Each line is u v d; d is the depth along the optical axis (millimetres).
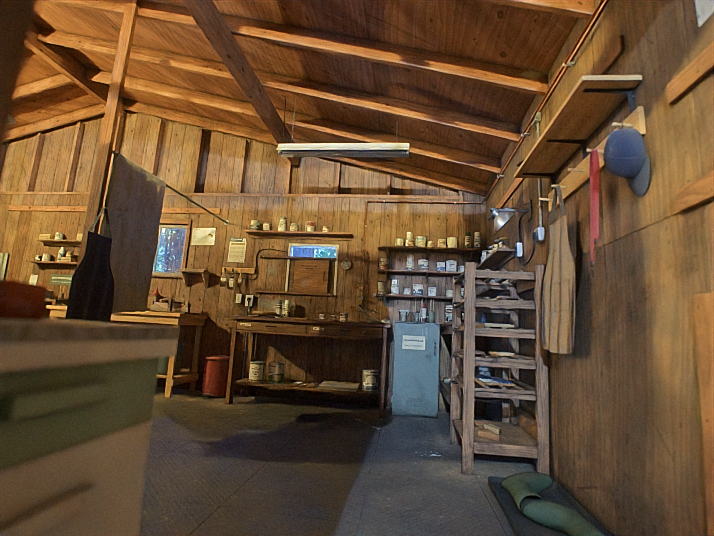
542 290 2421
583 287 1939
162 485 1883
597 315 1785
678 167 1266
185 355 4616
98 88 4848
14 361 498
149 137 5301
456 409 2943
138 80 4532
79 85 4639
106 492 698
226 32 2840
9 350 491
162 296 4625
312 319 4170
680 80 1235
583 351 1911
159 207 3488
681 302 1232
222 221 4852
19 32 283
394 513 1744
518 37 2340
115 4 3099
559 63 2347
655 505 1308
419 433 3183
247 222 4809
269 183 4964
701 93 1167
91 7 3134
